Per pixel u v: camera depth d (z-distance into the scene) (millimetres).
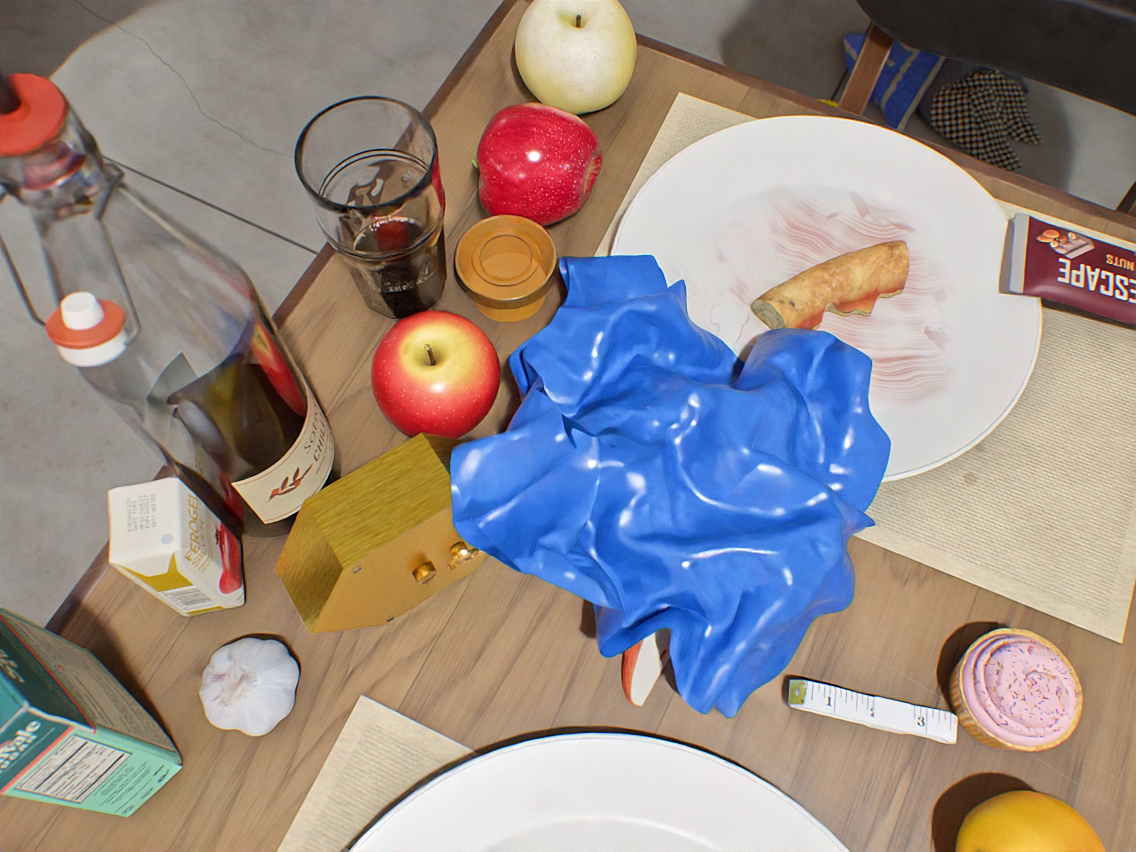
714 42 1752
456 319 586
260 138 1670
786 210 682
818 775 539
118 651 568
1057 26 896
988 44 932
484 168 633
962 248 662
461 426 585
